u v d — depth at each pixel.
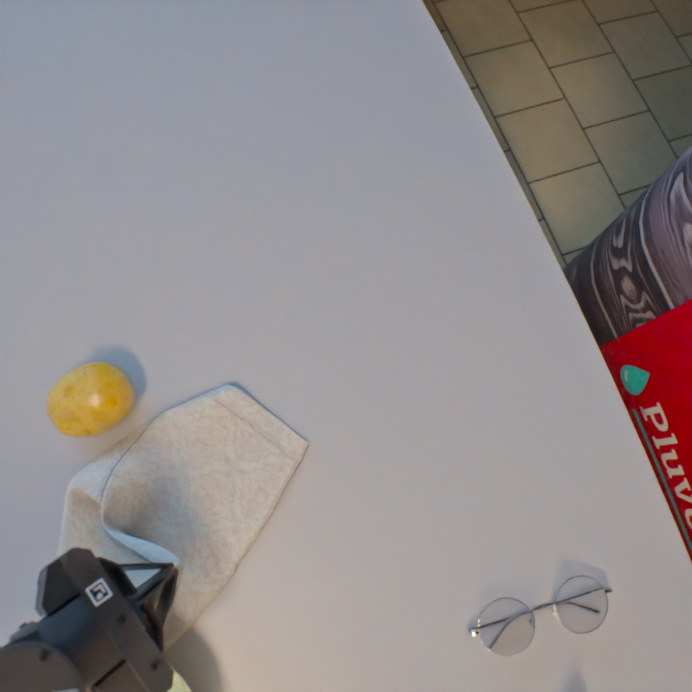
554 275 0.575
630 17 1.550
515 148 1.440
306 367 0.553
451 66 0.637
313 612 0.499
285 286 0.573
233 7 0.660
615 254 0.856
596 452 0.531
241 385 0.549
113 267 0.579
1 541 0.513
